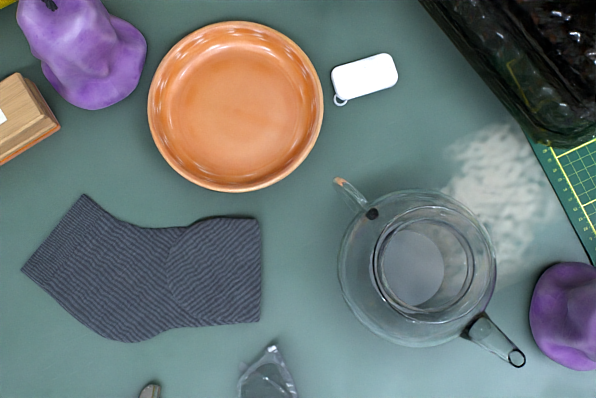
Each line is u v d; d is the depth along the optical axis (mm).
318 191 601
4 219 602
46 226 601
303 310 587
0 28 626
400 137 606
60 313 590
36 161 609
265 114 601
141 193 603
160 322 583
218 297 577
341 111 610
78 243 594
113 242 593
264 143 598
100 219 596
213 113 601
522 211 595
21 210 603
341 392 577
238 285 574
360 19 621
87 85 578
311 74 587
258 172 594
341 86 603
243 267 575
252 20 623
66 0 513
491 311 584
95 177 606
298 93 604
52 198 604
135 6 627
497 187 598
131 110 613
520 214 594
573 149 599
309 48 618
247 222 581
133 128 611
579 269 565
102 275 589
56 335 588
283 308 587
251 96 603
